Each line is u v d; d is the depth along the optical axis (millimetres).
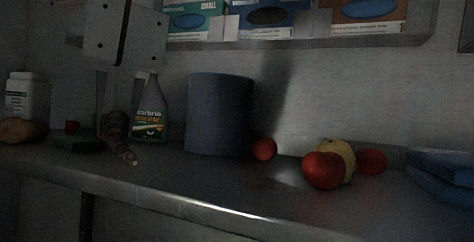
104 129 383
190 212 310
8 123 543
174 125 898
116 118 419
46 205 1205
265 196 341
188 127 656
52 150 527
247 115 656
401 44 624
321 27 636
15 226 1283
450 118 609
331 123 711
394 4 581
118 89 1017
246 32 722
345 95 696
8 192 1239
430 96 623
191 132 644
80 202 1114
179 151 651
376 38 595
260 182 412
